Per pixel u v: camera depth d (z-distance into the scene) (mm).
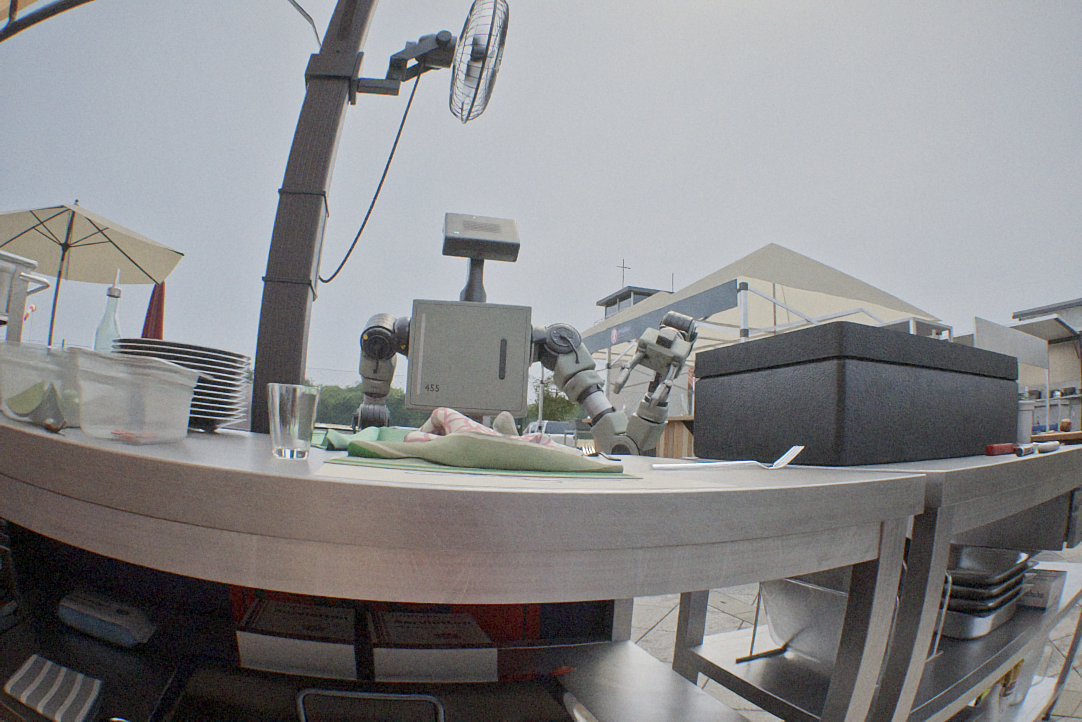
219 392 705
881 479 460
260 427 944
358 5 1065
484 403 1430
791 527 424
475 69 1146
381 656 680
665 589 405
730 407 952
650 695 766
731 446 939
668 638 2408
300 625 709
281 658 640
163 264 4370
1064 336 5956
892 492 464
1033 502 614
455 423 710
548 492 371
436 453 521
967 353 810
